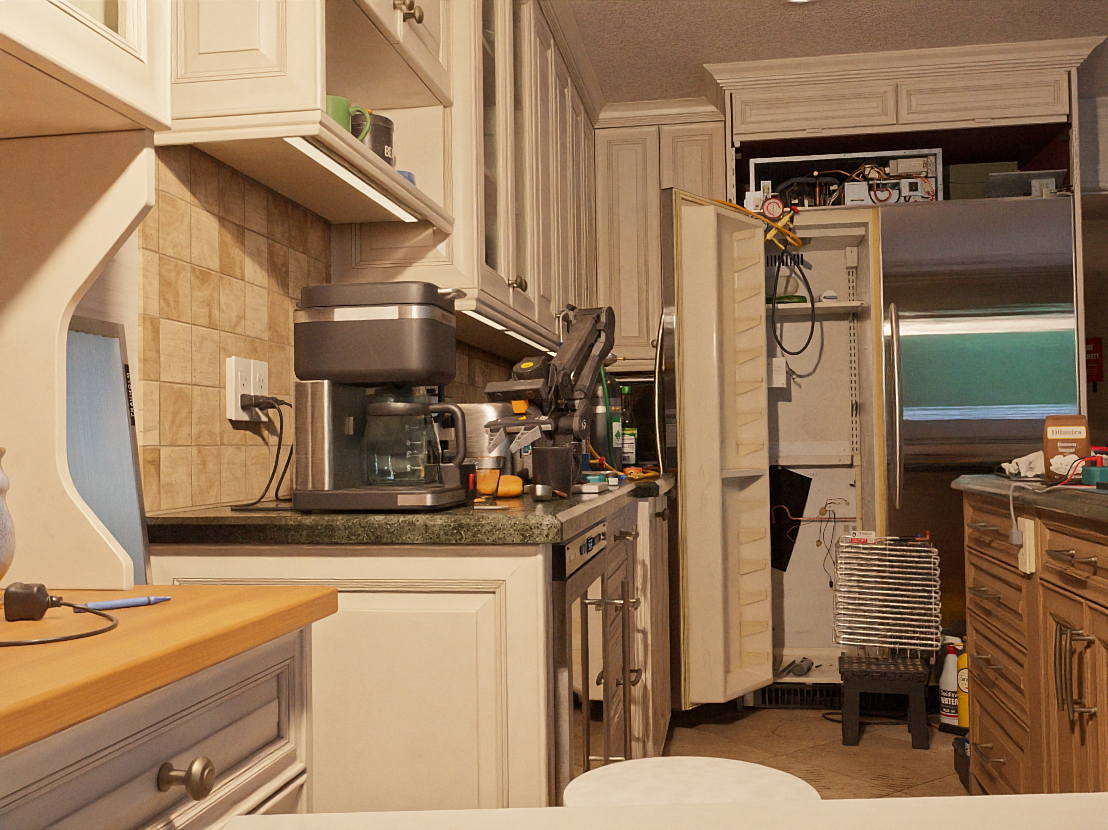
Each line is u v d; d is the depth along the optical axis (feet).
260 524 5.281
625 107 14.817
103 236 3.874
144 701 2.758
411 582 5.221
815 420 14.859
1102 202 21.545
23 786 2.264
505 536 5.083
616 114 14.878
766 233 13.407
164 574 5.434
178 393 5.813
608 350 7.966
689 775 4.345
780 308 13.925
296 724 3.711
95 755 2.522
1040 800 2.431
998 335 12.929
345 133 5.697
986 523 8.954
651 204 14.871
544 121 10.986
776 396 14.952
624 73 13.624
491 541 5.093
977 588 8.965
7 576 3.900
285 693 3.632
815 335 14.888
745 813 2.375
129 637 2.865
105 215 3.874
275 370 7.057
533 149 10.339
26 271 3.919
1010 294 12.919
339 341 5.394
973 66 12.989
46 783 2.353
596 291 14.960
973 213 13.011
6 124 3.783
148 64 3.755
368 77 7.294
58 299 3.896
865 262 13.817
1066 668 6.365
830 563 15.033
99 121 3.765
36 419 3.898
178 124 5.479
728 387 12.894
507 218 9.094
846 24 12.128
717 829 2.279
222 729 3.164
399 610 5.234
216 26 5.459
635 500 9.214
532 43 10.368
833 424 14.819
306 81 5.385
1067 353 12.799
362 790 5.234
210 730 3.116
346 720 5.256
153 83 3.805
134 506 5.093
